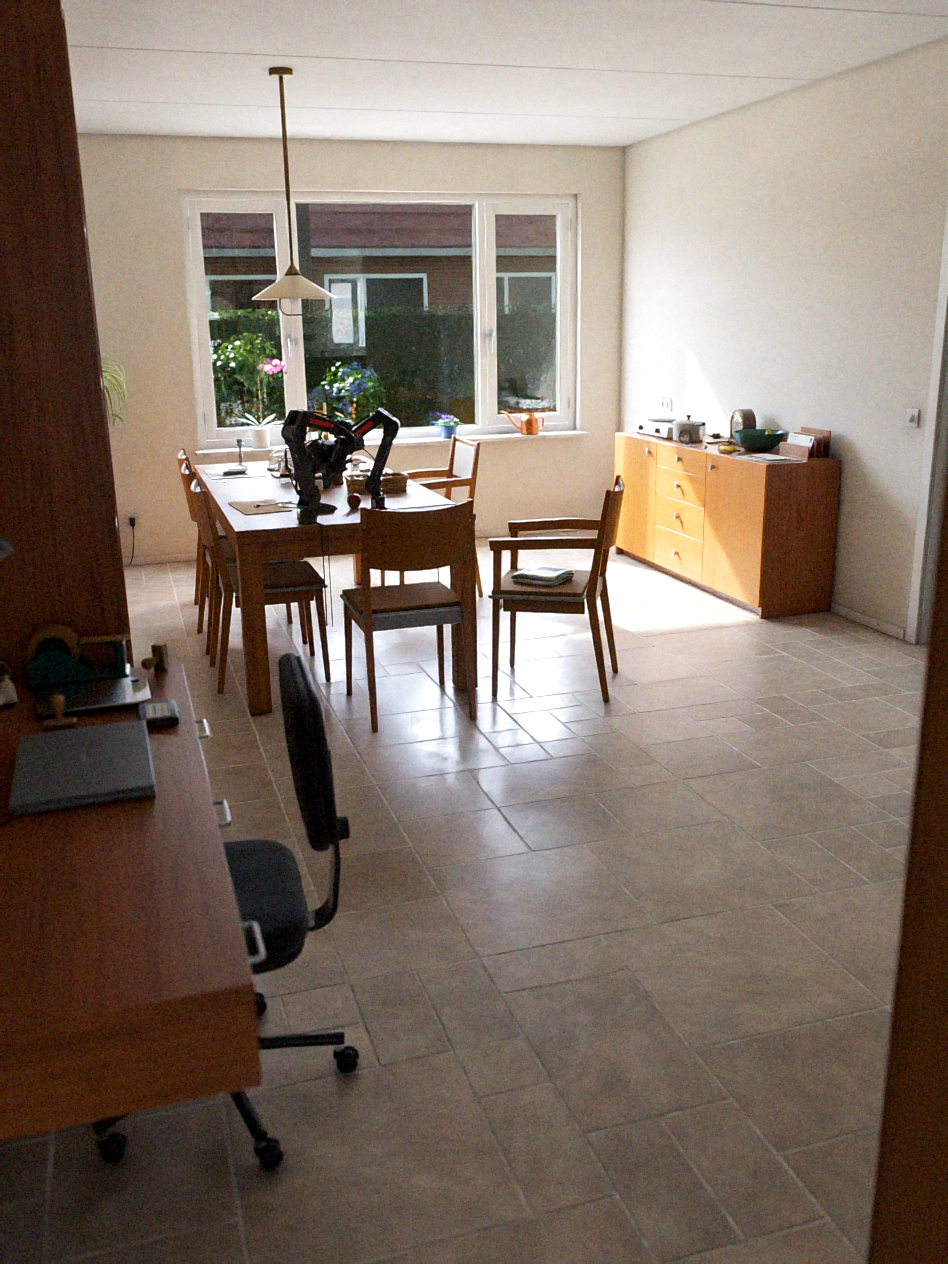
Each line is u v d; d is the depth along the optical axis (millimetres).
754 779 3818
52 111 2206
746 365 6481
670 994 2624
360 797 3739
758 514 5688
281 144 7023
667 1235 1938
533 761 4014
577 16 4293
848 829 3437
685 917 2956
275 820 3580
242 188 7023
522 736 4252
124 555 7390
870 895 3047
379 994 2647
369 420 4614
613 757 4033
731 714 4438
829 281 5664
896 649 5239
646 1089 2304
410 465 7807
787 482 5637
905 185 5066
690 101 6070
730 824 3486
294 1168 2109
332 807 2016
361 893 3114
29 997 1295
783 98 5880
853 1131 2174
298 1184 2070
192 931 1429
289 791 3799
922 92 4905
